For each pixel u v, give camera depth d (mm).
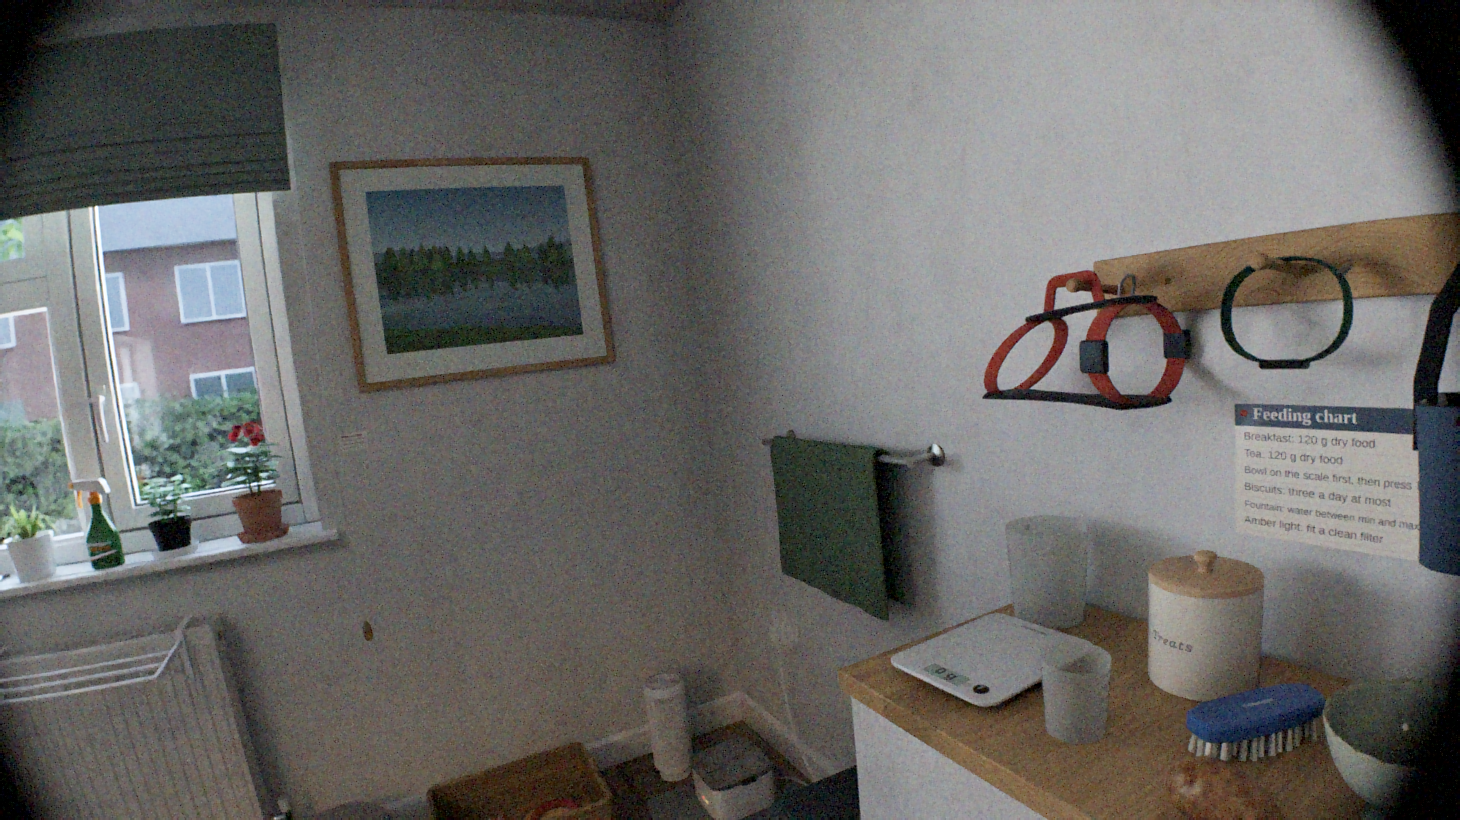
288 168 1597
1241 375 778
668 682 1979
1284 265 657
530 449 1960
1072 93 919
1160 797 570
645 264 2082
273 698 1695
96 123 1390
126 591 1538
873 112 1300
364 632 1739
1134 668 802
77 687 1387
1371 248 612
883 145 1291
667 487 2148
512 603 1959
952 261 1183
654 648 2156
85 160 1390
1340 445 682
